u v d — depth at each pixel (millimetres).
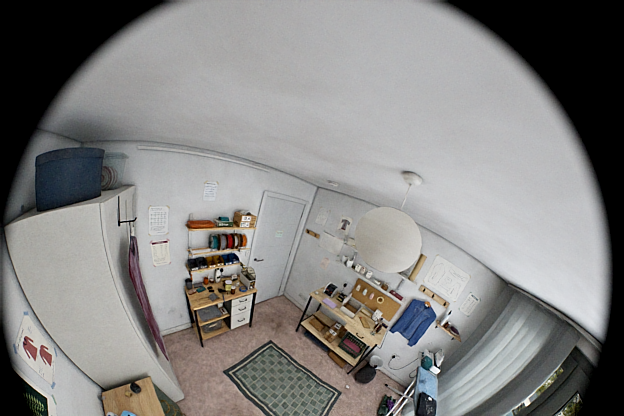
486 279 1170
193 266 1547
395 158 438
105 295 346
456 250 1421
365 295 2363
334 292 2369
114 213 367
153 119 293
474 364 913
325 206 2543
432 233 1601
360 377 1984
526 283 445
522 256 302
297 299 3337
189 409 1010
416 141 268
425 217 1128
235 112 365
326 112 305
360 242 619
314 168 1182
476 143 129
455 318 1505
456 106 88
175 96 189
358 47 66
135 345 540
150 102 166
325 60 111
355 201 2203
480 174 201
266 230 2281
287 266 3137
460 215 557
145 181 779
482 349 922
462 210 488
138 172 683
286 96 255
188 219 1326
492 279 1108
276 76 172
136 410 376
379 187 992
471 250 1068
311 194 2550
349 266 2286
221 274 2021
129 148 497
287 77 175
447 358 1573
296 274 3229
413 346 1946
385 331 2022
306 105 289
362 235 598
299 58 113
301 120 392
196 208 1335
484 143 112
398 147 351
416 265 1700
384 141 357
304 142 618
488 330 938
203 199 1340
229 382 1524
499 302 960
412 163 404
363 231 590
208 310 1892
